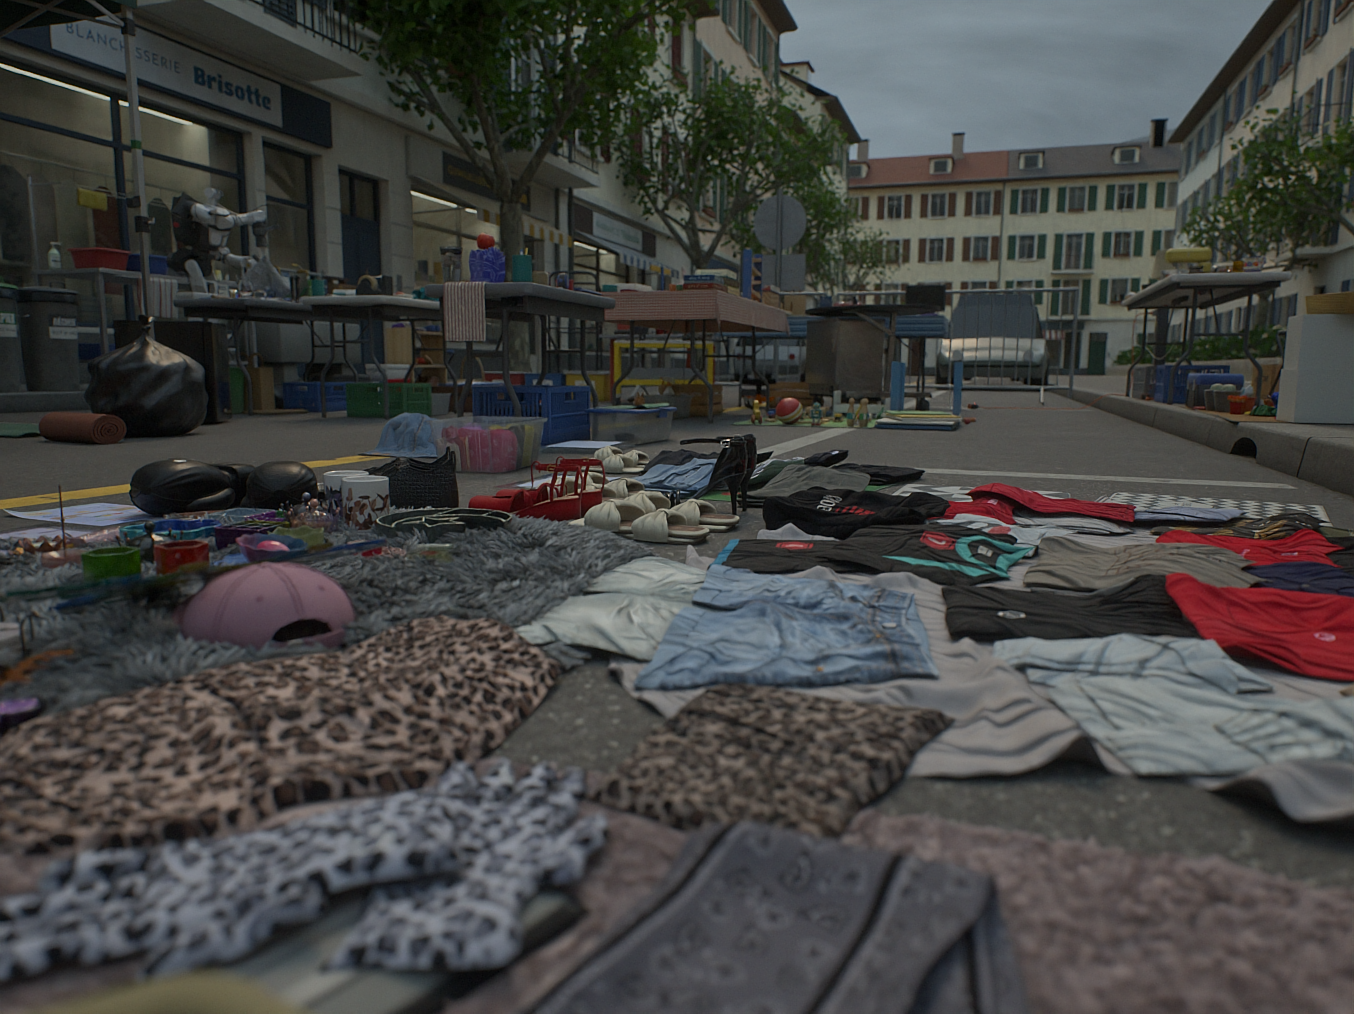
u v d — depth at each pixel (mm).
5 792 649
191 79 10202
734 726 772
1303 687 923
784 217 10421
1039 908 533
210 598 974
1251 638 1028
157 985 306
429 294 3551
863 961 471
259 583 977
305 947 487
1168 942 504
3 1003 446
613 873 562
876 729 764
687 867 534
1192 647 934
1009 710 796
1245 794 691
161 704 787
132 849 592
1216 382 4728
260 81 11145
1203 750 729
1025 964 481
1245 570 1387
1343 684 937
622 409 3871
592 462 1943
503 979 469
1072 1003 451
